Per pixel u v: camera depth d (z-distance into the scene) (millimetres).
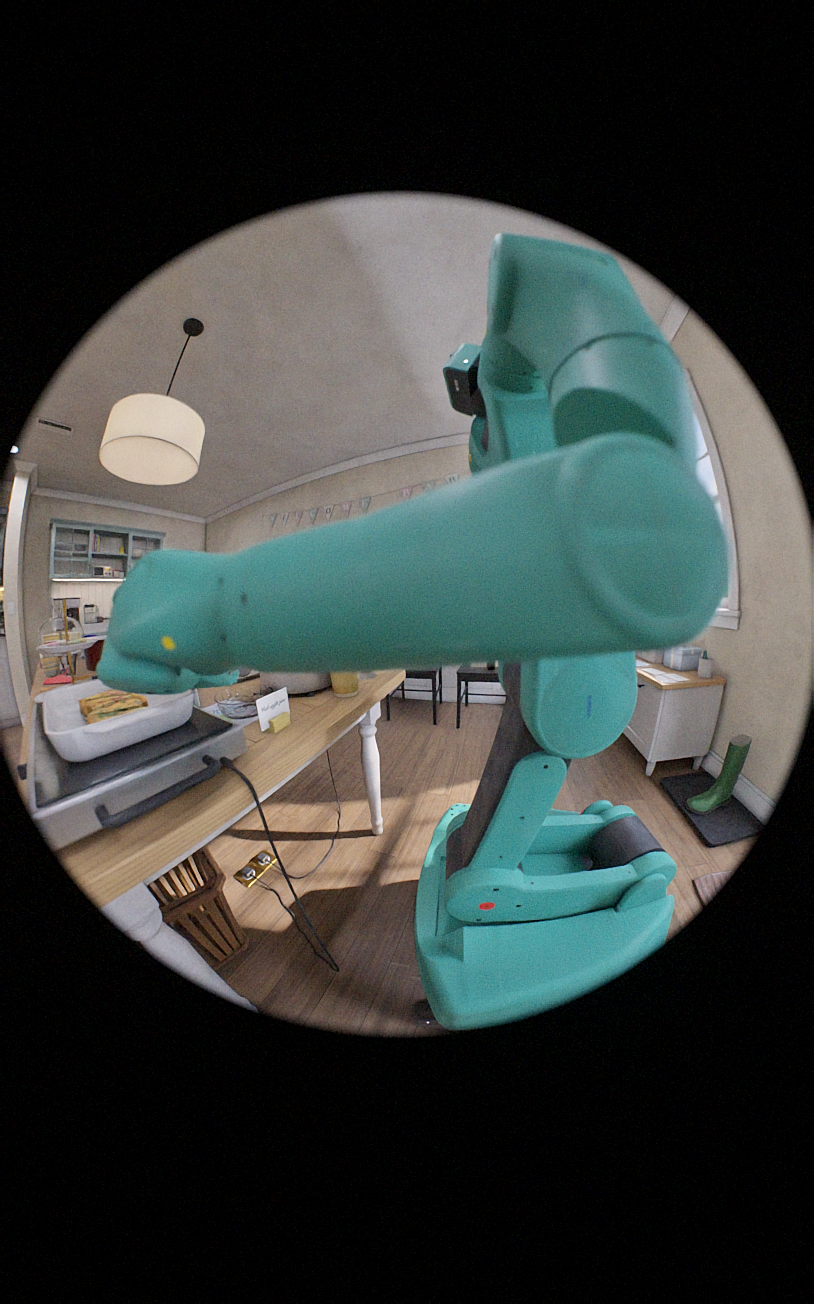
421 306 859
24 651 1126
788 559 382
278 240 409
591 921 228
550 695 262
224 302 636
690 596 60
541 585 77
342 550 98
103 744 180
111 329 458
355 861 747
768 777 367
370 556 93
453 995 159
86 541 1897
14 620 944
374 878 671
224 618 111
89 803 121
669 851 474
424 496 96
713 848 375
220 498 3027
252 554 116
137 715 218
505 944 235
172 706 265
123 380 805
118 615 127
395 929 472
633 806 764
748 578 611
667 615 62
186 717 302
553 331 95
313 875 665
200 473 2276
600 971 134
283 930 431
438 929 323
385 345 1137
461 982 180
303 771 1341
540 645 79
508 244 75
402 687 2449
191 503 2958
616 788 914
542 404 249
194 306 589
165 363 851
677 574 61
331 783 1246
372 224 405
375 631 96
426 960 230
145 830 157
